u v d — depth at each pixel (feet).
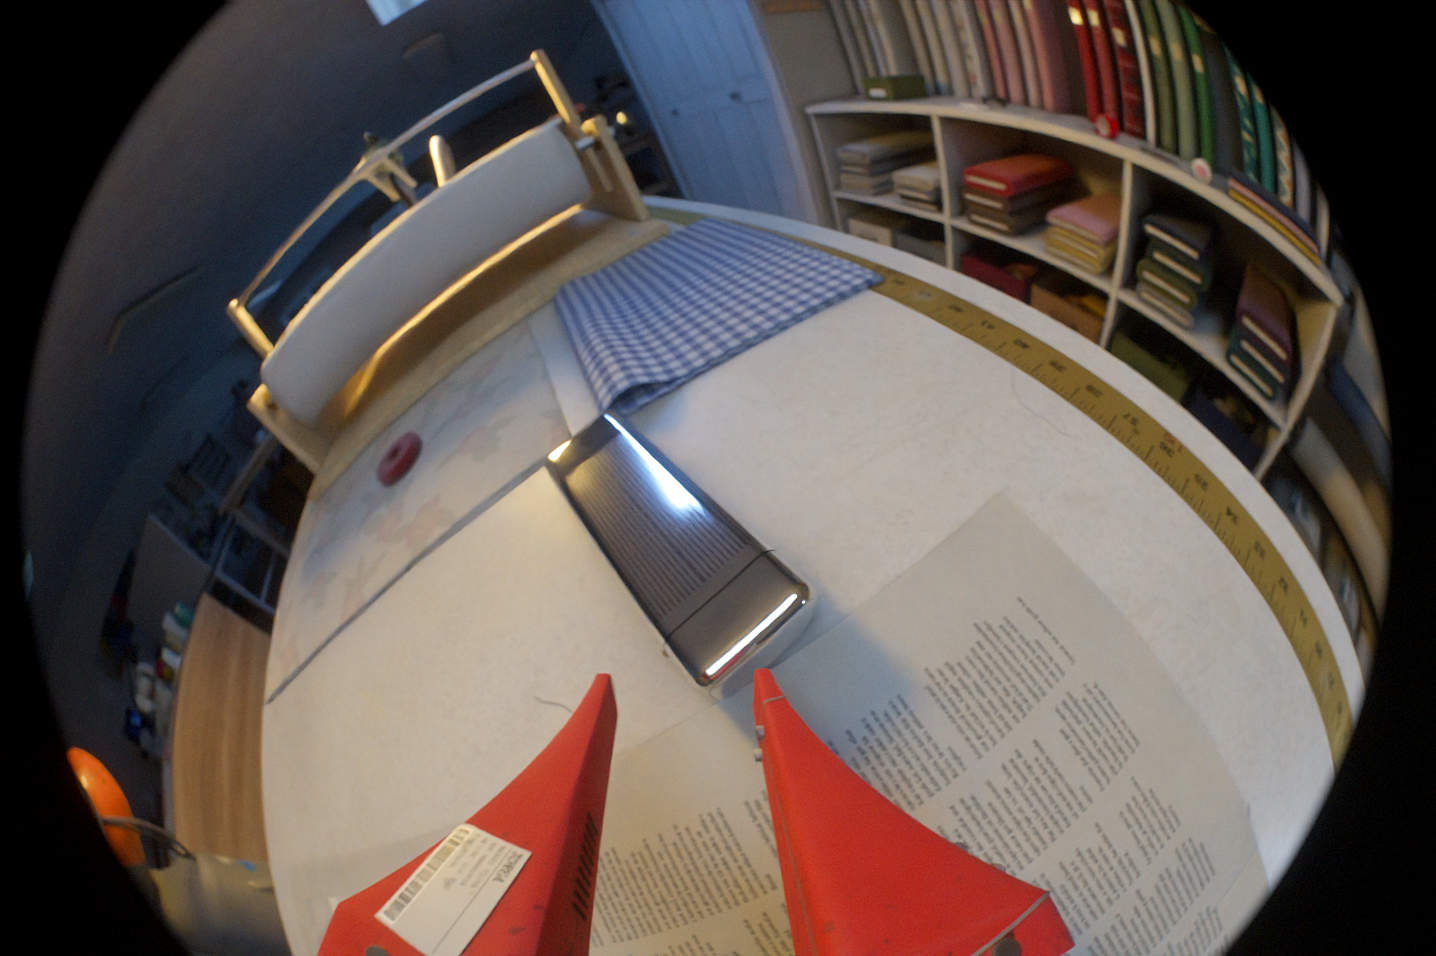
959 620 0.422
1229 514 0.289
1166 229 1.415
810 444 0.648
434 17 3.344
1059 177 2.716
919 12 2.296
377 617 0.788
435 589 0.763
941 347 0.674
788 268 0.992
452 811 0.466
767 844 0.352
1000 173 2.682
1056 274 3.314
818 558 0.536
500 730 0.532
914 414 0.612
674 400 0.829
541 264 1.820
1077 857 0.207
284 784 0.577
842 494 0.577
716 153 6.508
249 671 2.828
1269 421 1.290
